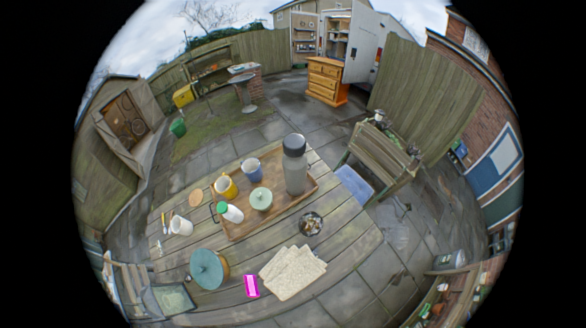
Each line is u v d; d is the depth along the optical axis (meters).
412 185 1.357
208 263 0.307
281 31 2.493
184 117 2.326
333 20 1.655
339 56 2.453
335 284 0.836
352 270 0.897
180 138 1.960
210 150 1.709
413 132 1.520
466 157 1.137
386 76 1.477
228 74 3.454
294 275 0.345
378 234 0.437
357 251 0.408
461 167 1.470
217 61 2.893
